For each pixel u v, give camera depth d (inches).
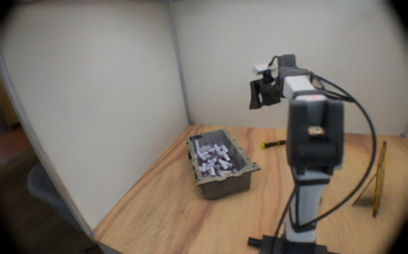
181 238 26.17
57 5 21.81
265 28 39.88
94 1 26.78
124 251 25.13
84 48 26.25
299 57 39.96
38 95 21.06
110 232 28.11
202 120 56.26
